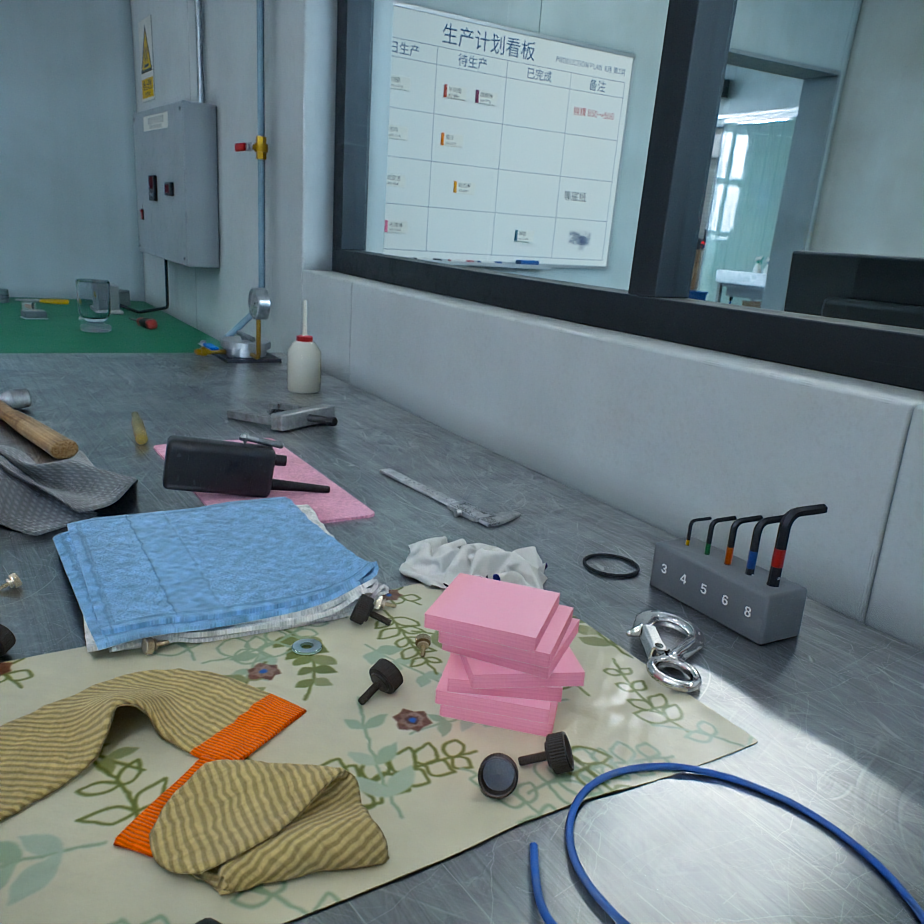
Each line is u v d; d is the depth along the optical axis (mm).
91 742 502
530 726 555
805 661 689
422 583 774
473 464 1180
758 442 861
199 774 473
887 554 757
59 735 516
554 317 1236
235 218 2234
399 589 758
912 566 739
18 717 540
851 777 545
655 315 1064
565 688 615
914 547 736
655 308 1063
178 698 558
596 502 1052
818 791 528
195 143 2272
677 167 1024
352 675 607
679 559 775
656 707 601
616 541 922
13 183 2931
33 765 489
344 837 430
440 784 501
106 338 2300
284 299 1983
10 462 927
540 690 557
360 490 1029
